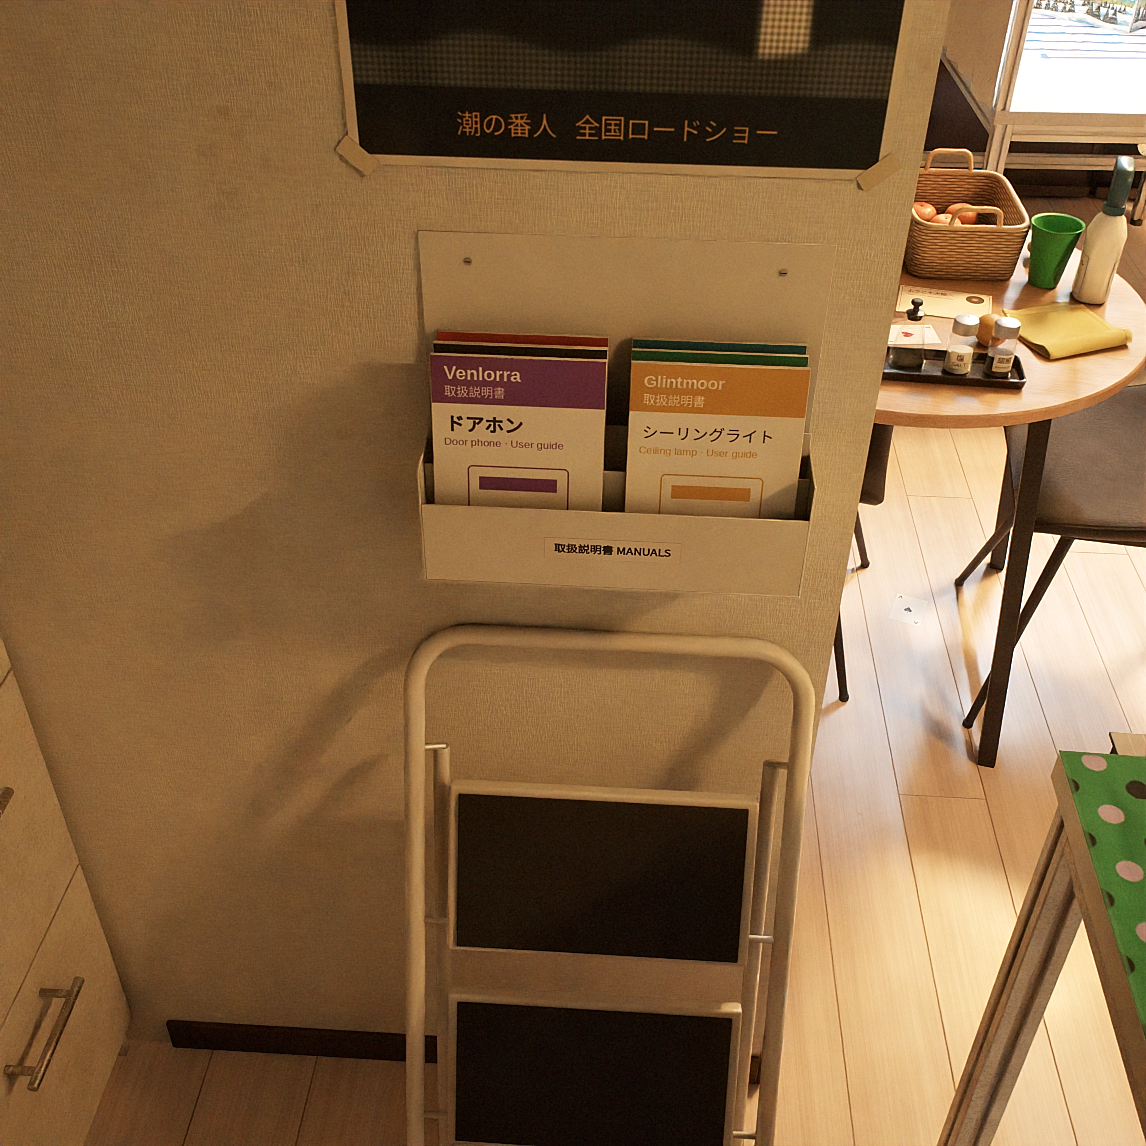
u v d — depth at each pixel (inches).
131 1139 66.70
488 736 54.86
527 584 45.37
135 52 38.13
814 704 50.76
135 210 41.18
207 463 47.05
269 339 43.73
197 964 66.47
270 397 45.15
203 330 43.68
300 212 40.86
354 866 60.79
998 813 85.07
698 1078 55.83
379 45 37.50
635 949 53.95
